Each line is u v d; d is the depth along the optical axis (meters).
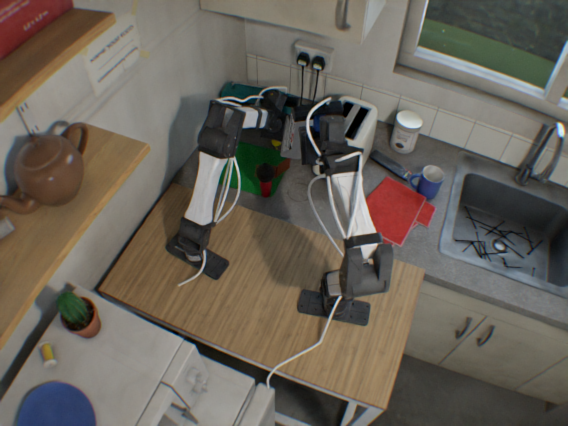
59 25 0.654
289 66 1.713
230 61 1.645
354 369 1.112
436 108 1.576
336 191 0.914
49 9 0.638
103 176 0.871
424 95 1.563
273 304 1.222
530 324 1.365
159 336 0.978
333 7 1.116
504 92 1.467
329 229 1.420
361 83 1.641
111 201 1.231
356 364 1.120
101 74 1.000
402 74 1.541
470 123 1.557
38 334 1.071
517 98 1.459
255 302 1.225
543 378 1.611
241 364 2.044
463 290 1.310
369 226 0.849
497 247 1.582
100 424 0.848
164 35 1.185
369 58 1.543
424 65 1.536
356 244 0.821
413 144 1.605
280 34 1.617
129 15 1.010
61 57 0.601
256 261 1.304
